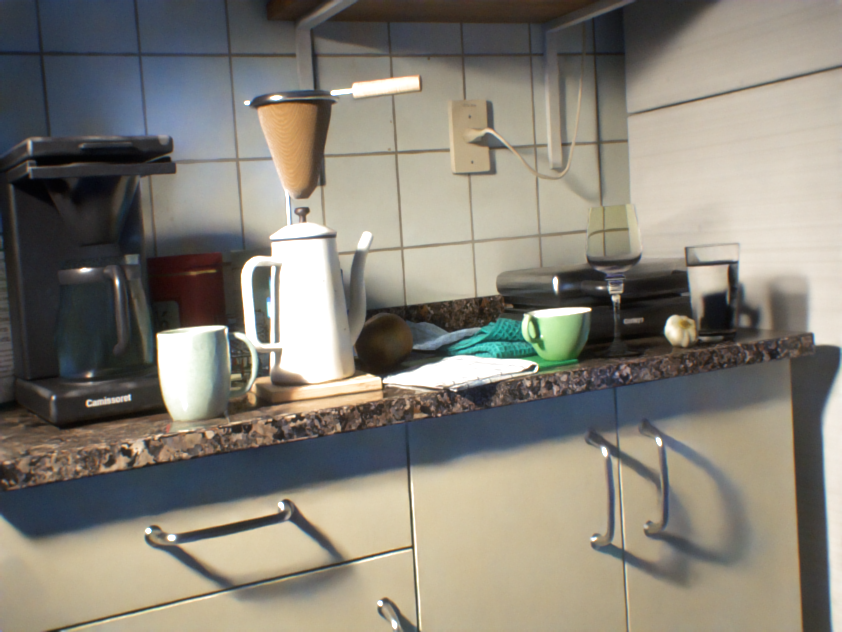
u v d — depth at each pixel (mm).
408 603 1354
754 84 1761
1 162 1402
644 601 1518
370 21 1876
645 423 1502
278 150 1369
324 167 1851
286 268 1365
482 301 1976
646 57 1998
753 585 1606
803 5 1655
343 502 1310
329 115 1386
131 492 1197
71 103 1666
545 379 1393
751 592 1605
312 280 1360
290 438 1240
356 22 1870
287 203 1468
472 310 1968
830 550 1694
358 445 1317
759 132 1756
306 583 1292
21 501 1147
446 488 1373
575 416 1458
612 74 2112
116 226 1335
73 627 1178
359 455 1318
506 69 2006
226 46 1770
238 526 1205
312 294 1359
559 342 1458
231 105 1776
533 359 1517
